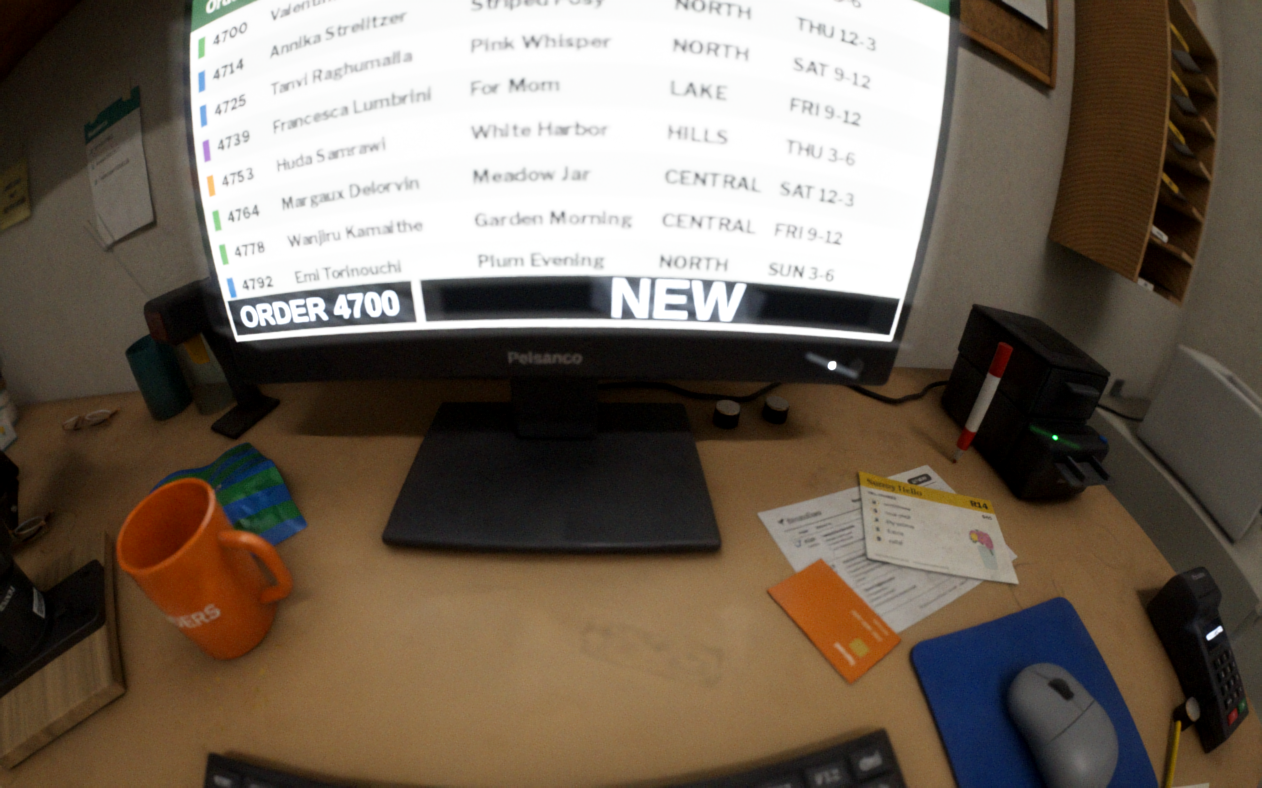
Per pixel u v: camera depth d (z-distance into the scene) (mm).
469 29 180
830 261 267
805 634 258
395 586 275
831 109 211
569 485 348
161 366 382
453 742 195
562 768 190
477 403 436
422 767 180
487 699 219
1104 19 208
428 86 196
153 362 370
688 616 272
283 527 294
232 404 443
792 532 331
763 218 251
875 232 255
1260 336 316
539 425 382
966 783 156
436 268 260
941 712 197
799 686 229
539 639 254
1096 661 193
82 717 114
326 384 485
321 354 287
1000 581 275
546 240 255
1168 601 189
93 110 222
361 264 253
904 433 446
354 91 191
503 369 304
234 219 221
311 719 188
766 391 496
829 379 319
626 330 292
